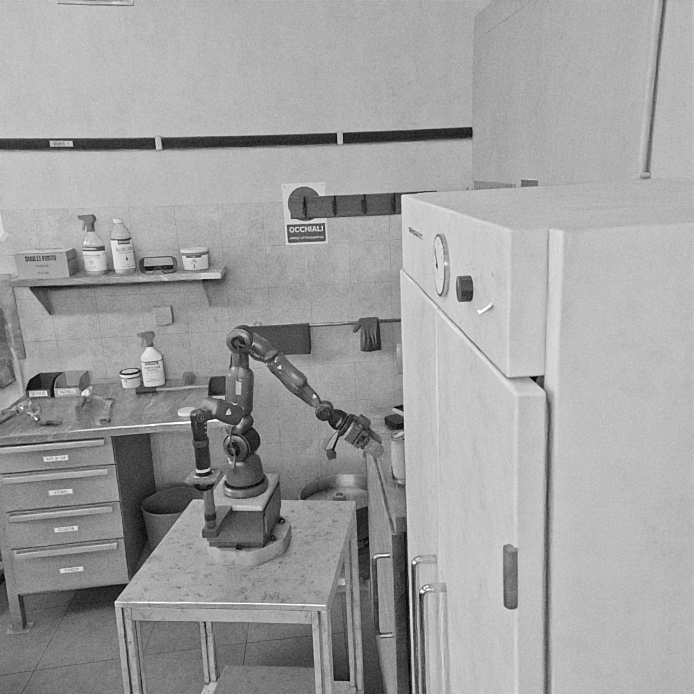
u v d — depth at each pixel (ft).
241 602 5.972
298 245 11.080
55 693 8.986
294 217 10.905
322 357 11.579
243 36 10.274
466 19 10.479
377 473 7.535
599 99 6.300
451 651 4.047
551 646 2.677
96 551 9.910
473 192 4.797
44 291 10.784
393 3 10.339
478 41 10.271
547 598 2.674
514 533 2.552
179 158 10.608
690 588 2.648
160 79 10.323
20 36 10.060
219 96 10.442
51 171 10.513
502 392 2.568
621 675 2.718
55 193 10.593
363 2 10.301
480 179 10.516
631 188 4.247
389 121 10.732
